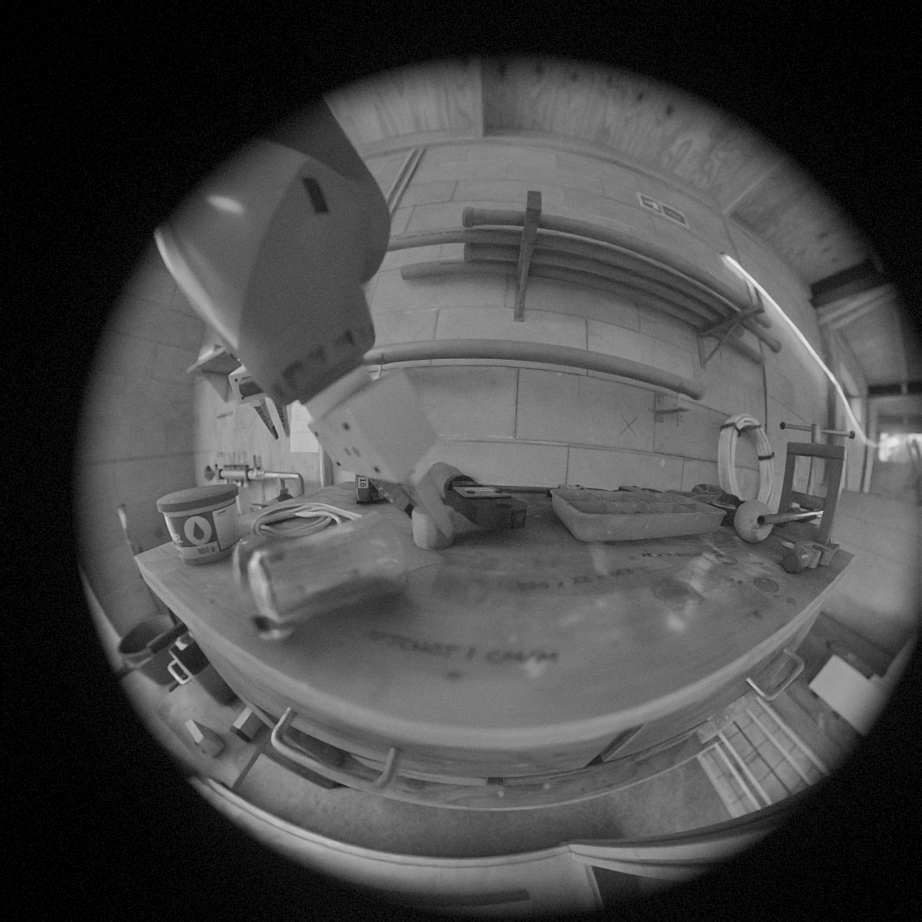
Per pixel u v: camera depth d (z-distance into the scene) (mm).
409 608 142
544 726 64
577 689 84
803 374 598
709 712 117
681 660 88
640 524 276
